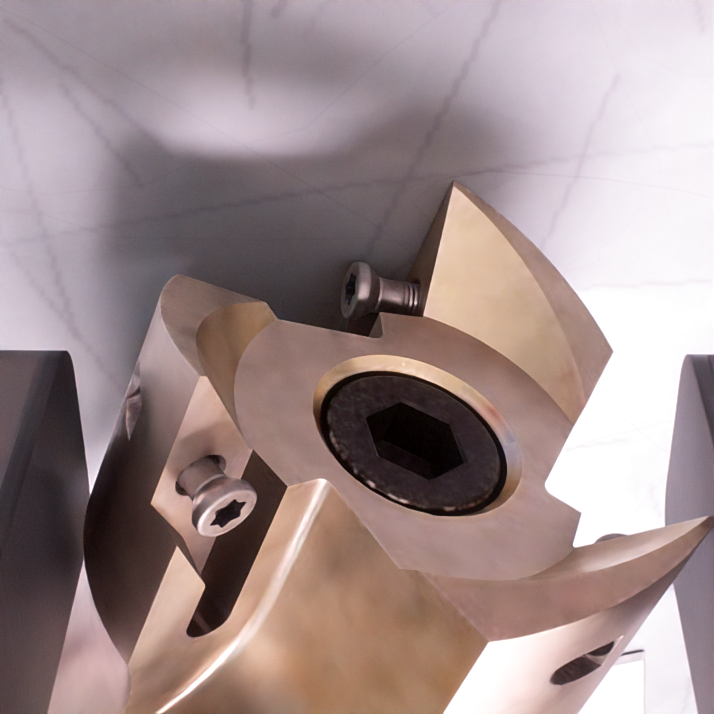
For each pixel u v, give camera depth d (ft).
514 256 0.508
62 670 0.503
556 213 0.523
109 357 0.539
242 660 0.478
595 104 0.495
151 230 0.505
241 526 0.450
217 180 0.495
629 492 0.625
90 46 0.457
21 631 0.419
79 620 0.500
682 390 0.476
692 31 0.482
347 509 0.434
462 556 0.434
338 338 0.485
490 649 0.403
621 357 0.573
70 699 0.495
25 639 0.424
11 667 0.408
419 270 0.521
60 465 0.468
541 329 0.505
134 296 0.523
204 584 0.444
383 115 0.487
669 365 0.579
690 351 0.576
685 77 0.493
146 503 0.430
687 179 0.521
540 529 0.452
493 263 0.508
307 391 0.462
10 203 0.490
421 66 0.477
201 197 0.499
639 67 0.488
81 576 0.519
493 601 0.409
